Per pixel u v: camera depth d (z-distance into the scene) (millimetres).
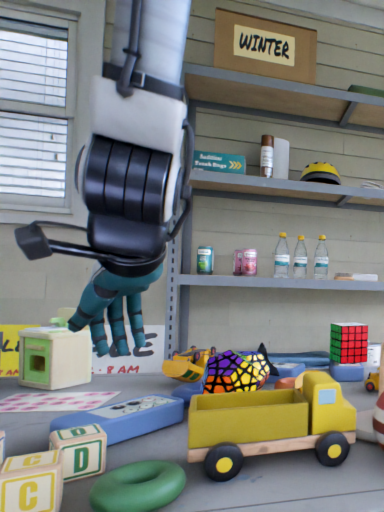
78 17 1871
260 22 1753
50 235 1843
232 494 373
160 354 1942
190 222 1985
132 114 341
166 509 345
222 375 547
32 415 561
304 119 2142
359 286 1883
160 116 347
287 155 1985
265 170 1852
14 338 1785
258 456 455
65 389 692
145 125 349
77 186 355
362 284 1887
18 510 318
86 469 391
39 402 613
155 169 360
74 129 1869
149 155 362
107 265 412
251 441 412
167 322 1645
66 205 1895
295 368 780
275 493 377
